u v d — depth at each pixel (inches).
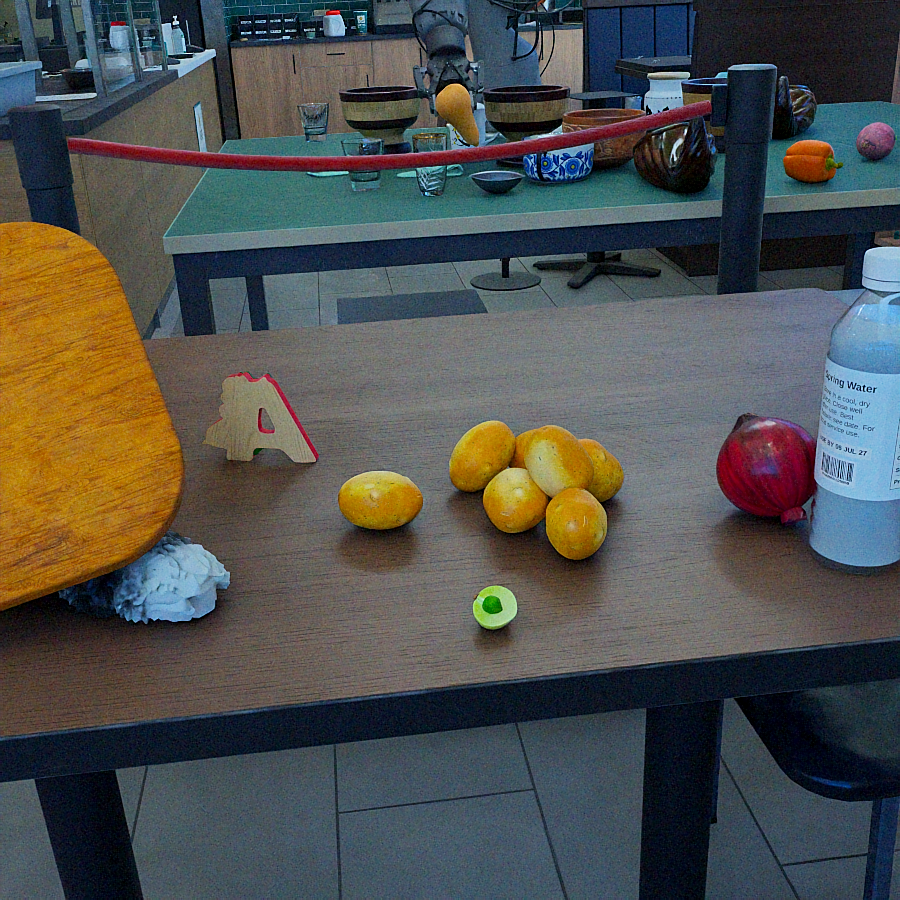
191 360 46.71
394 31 308.96
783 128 94.08
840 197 71.43
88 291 27.58
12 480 25.77
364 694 23.77
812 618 25.77
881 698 41.64
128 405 26.86
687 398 39.74
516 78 105.48
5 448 25.97
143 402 26.95
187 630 26.54
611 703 24.60
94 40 132.04
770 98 61.24
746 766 64.29
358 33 308.69
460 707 24.11
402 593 27.71
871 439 25.86
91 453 26.32
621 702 24.63
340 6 331.40
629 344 46.01
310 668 24.79
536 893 56.00
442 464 35.18
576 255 188.57
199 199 80.04
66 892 42.61
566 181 79.23
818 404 38.59
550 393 40.89
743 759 64.88
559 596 27.22
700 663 24.45
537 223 69.78
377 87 95.98
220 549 30.40
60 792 40.03
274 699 23.75
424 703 23.95
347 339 48.54
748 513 30.98
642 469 34.11
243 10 328.45
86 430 26.47
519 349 46.06
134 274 136.69
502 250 70.64
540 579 28.05
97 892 42.21
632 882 56.39
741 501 29.88
